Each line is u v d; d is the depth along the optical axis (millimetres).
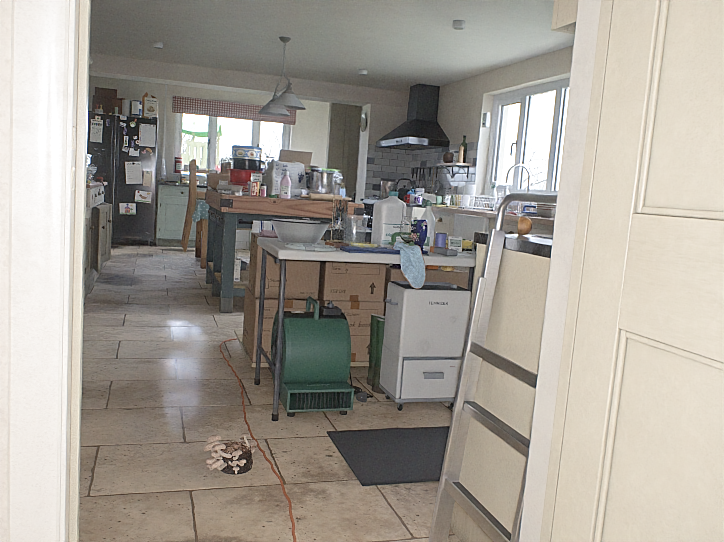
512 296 1717
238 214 4983
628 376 1027
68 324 898
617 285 1039
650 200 994
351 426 2835
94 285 5848
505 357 1741
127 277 6438
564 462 1155
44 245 859
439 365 3069
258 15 4992
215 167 10236
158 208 9347
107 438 2510
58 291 874
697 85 914
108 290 5653
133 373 3353
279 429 2739
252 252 3551
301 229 2999
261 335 3289
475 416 1709
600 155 1089
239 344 4120
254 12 4912
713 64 888
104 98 9402
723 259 848
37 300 865
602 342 1069
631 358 1022
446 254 2998
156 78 7321
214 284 5713
